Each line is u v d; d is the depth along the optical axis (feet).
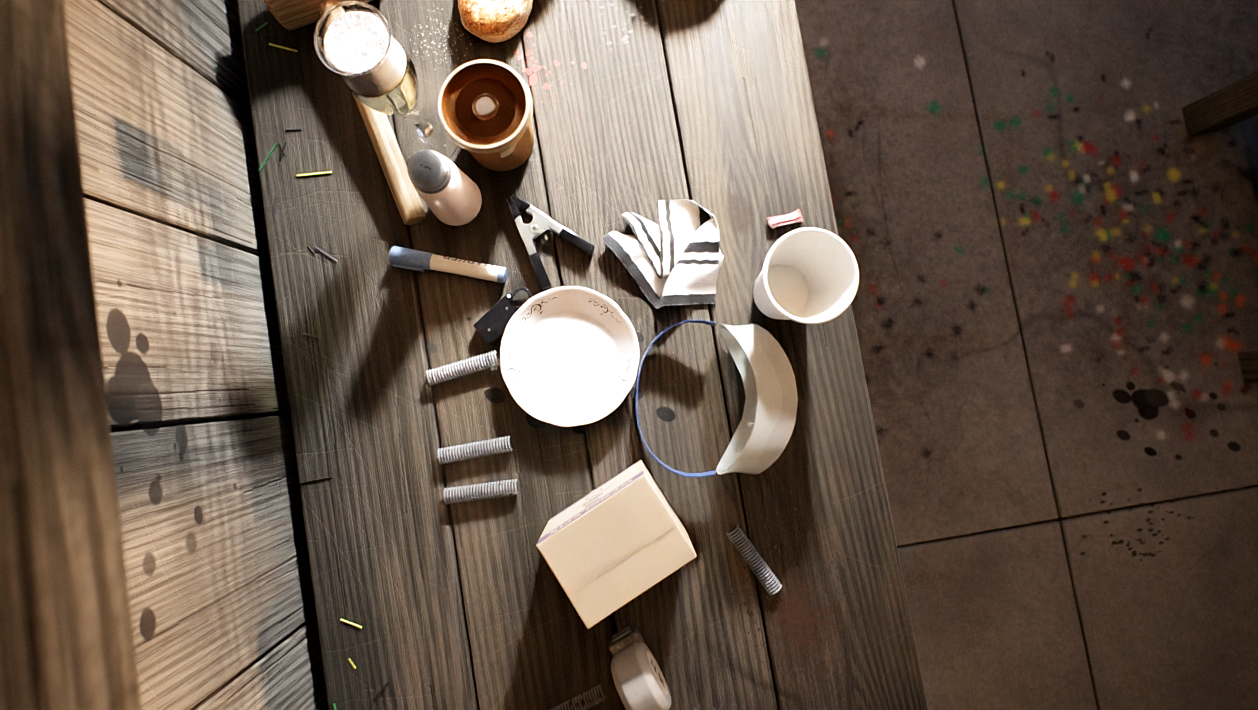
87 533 0.532
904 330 5.064
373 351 2.160
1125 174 5.148
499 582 2.112
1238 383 5.039
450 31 2.235
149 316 1.664
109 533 0.554
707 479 2.133
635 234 2.131
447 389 2.153
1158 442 5.008
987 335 5.062
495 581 2.112
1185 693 4.883
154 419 1.617
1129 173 5.149
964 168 5.150
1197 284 5.090
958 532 4.961
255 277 2.198
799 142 2.210
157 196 1.769
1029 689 4.884
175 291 1.780
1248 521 4.968
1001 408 5.024
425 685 2.088
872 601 2.109
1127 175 5.148
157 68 1.858
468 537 2.121
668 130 2.211
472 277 2.178
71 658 0.499
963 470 4.992
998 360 5.049
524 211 2.154
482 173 2.202
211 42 2.170
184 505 1.680
